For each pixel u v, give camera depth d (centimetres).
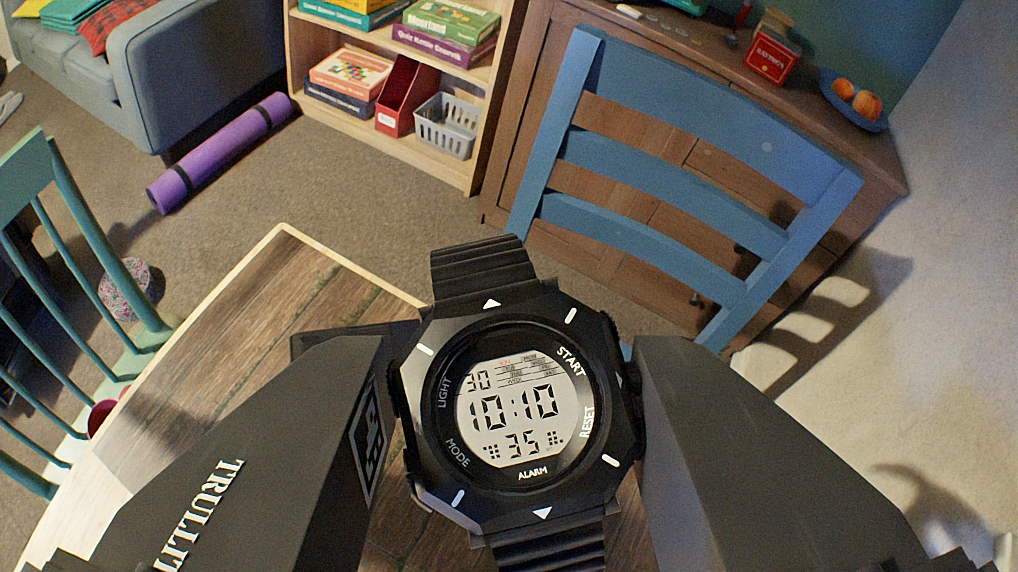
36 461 83.0
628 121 109.9
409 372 9.7
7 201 36.7
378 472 9.8
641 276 141.6
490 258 12.0
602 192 128.0
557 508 8.9
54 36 116.4
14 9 119.8
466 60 129.6
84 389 99.2
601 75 57.2
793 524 5.8
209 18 117.6
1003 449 37.2
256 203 145.9
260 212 144.3
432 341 9.9
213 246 133.7
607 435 9.2
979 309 52.8
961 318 56.8
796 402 100.9
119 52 95.7
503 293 10.5
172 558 5.1
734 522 6.0
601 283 156.0
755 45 87.5
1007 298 46.5
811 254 109.1
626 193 124.7
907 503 51.4
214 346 42.5
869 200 91.6
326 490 6.8
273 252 49.8
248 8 130.0
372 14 131.6
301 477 6.8
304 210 148.4
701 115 57.0
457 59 130.7
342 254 142.4
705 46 92.0
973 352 51.1
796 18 104.0
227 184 147.7
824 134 86.8
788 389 107.7
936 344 61.3
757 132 55.1
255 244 137.5
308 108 170.3
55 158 41.8
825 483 6.5
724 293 71.7
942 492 45.4
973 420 45.6
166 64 112.3
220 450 7.2
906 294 75.8
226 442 7.4
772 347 128.4
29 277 43.6
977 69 64.9
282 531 5.8
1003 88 54.8
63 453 54.3
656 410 8.9
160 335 70.8
